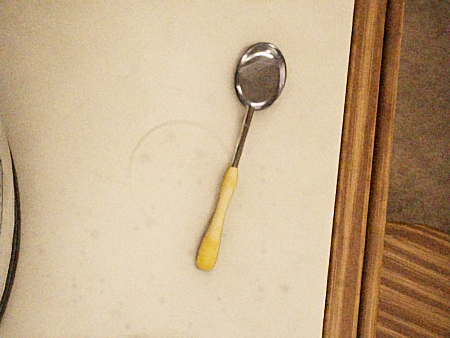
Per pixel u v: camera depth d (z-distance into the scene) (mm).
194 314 432
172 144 445
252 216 445
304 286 443
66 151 437
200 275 436
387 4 486
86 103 442
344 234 451
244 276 439
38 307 422
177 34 455
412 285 761
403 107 1265
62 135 438
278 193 449
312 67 463
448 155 1263
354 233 451
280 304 439
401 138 1256
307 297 442
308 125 457
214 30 458
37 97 439
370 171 459
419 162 1254
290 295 441
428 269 765
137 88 447
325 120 459
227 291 437
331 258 448
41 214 430
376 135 471
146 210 438
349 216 453
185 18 457
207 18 459
